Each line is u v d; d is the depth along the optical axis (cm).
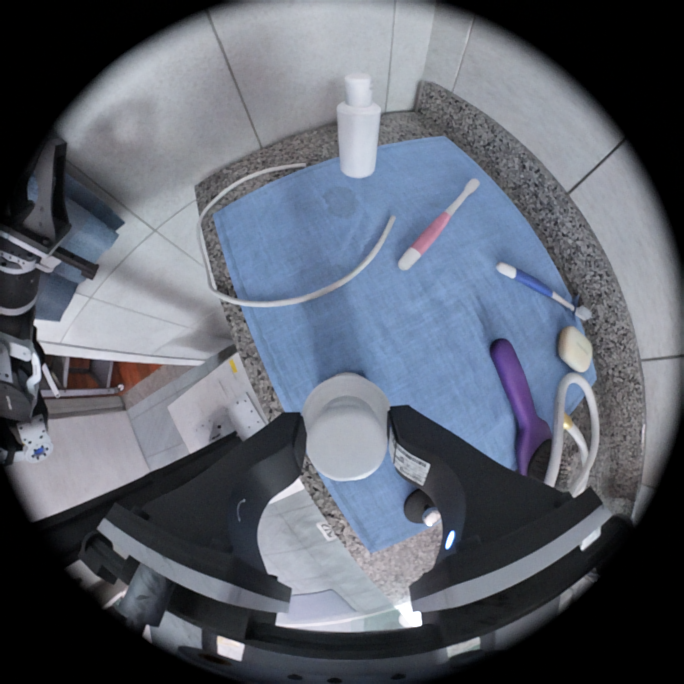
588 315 16.1
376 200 21.2
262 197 22.3
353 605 78.2
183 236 34.6
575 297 17.3
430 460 5.8
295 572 86.2
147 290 40.6
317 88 18.4
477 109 15.8
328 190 21.8
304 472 17.8
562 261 18.3
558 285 18.4
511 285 18.9
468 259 19.6
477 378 17.9
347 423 6.3
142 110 9.8
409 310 19.2
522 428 15.5
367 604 77.7
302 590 82.9
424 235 18.9
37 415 9.1
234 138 21.9
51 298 14.7
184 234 34.3
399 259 19.9
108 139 9.7
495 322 18.5
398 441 7.0
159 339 62.9
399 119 24.0
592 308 15.8
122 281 32.7
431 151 22.2
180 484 27.6
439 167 21.7
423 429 7.0
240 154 25.3
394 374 18.5
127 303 39.0
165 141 16.0
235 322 20.2
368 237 20.5
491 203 20.5
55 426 46.8
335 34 9.6
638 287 8.3
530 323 18.2
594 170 7.7
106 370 98.4
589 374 16.4
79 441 59.0
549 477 11.2
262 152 24.0
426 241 18.9
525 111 10.4
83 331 33.4
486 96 13.1
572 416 16.1
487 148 19.1
